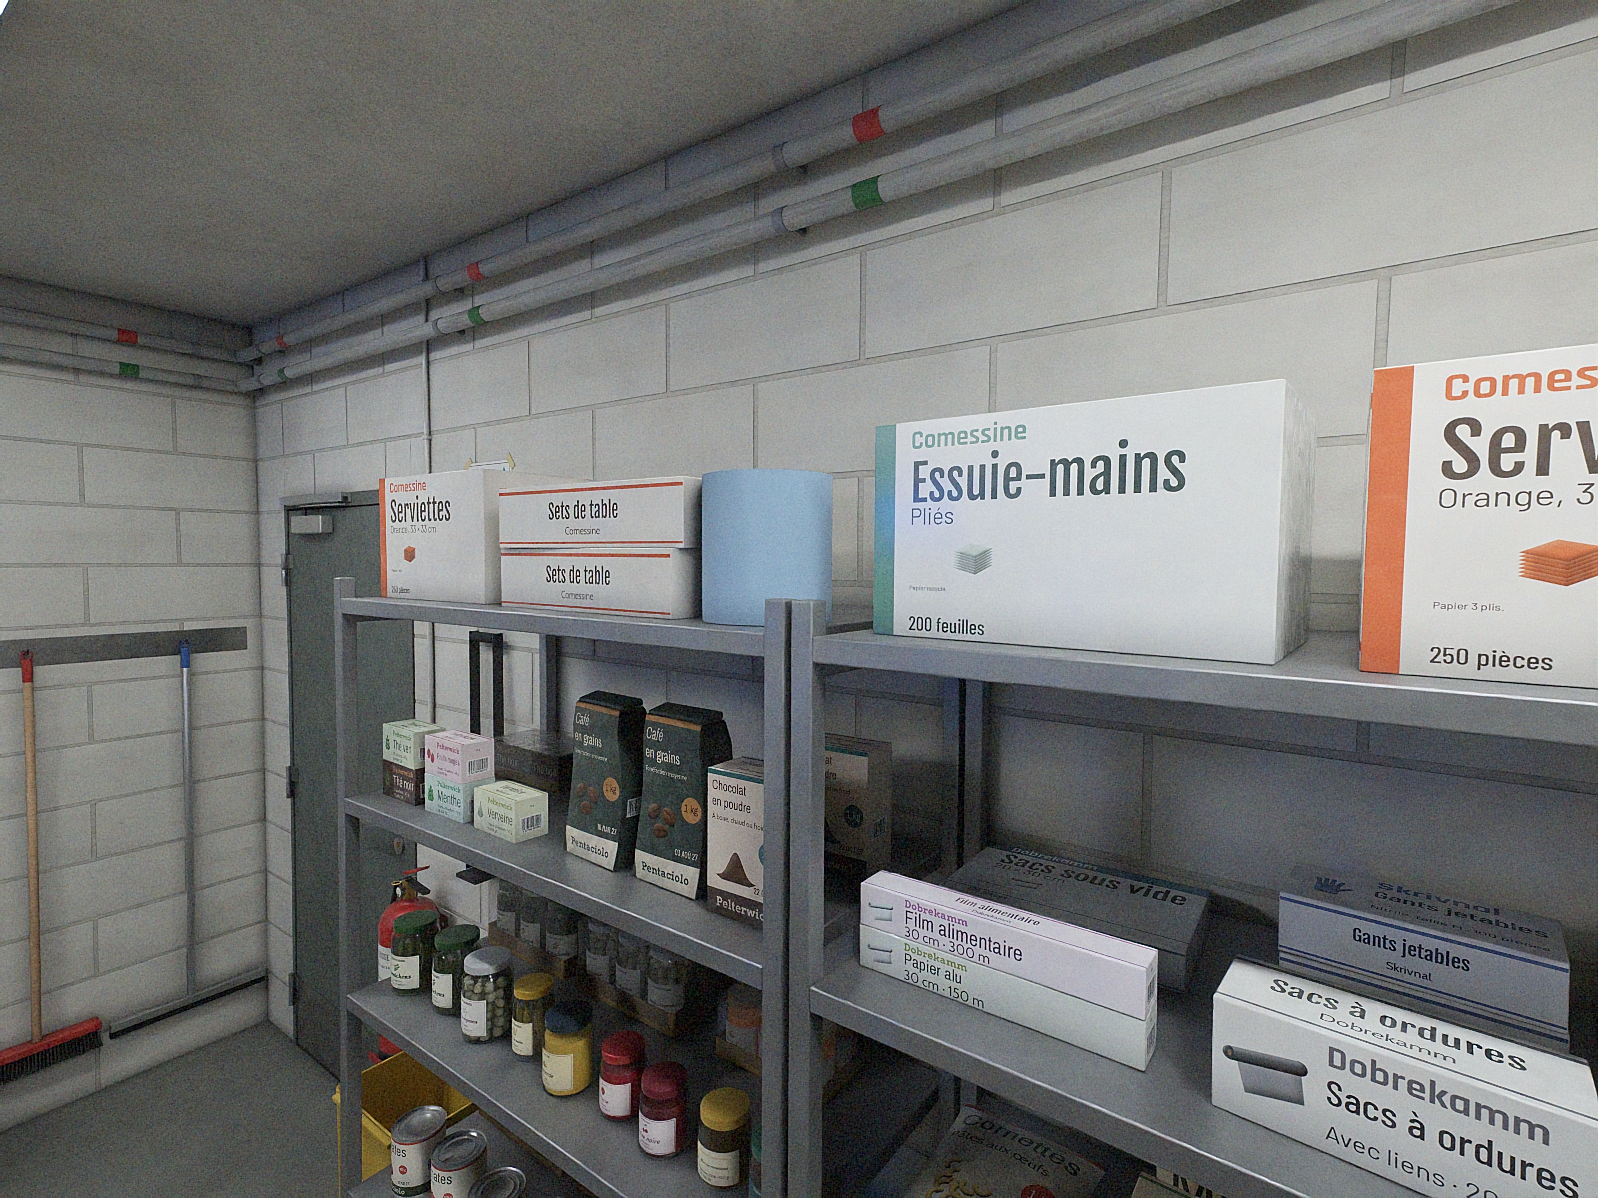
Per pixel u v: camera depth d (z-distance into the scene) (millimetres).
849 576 1457
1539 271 897
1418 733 972
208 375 2936
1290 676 613
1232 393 683
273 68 1417
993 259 1271
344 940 1606
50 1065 2627
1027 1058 779
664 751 1159
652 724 1184
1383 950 809
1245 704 630
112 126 1624
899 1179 1439
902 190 1284
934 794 1367
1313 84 1014
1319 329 1017
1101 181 1171
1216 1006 712
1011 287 1255
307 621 2845
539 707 2042
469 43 1336
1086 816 1213
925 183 1259
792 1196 928
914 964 904
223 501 2984
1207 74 1010
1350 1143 653
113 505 2738
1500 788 931
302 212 2003
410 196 1902
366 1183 1645
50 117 1599
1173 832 1140
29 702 2559
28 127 1639
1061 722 1232
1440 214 945
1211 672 644
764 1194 954
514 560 1324
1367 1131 646
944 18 1262
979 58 1274
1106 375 1173
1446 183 941
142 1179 2389
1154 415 721
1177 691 659
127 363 2698
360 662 2617
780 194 1520
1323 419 1017
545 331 1974
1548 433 572
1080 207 1188
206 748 2970
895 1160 1442
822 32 1296
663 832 1160
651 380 1751
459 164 1743
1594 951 892
